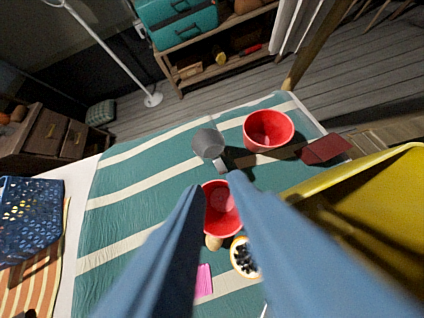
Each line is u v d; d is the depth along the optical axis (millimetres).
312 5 199
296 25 222
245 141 252
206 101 1150
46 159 707
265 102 348
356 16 1068
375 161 109
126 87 1417
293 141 287
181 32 714
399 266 143
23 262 330
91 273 240
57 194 380
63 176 428
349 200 191
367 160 118
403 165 123
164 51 805
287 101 330
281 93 346
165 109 1240
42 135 700
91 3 798
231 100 1083
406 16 997
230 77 1200
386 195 147
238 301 205
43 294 285
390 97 783
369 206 170
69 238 329
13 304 292
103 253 264
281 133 242
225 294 212
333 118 823
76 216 351
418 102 735
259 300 199
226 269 224
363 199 173
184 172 320
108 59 1106
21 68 1019
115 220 305
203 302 214
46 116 746
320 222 219
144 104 1353
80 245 255
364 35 1021
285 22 225
